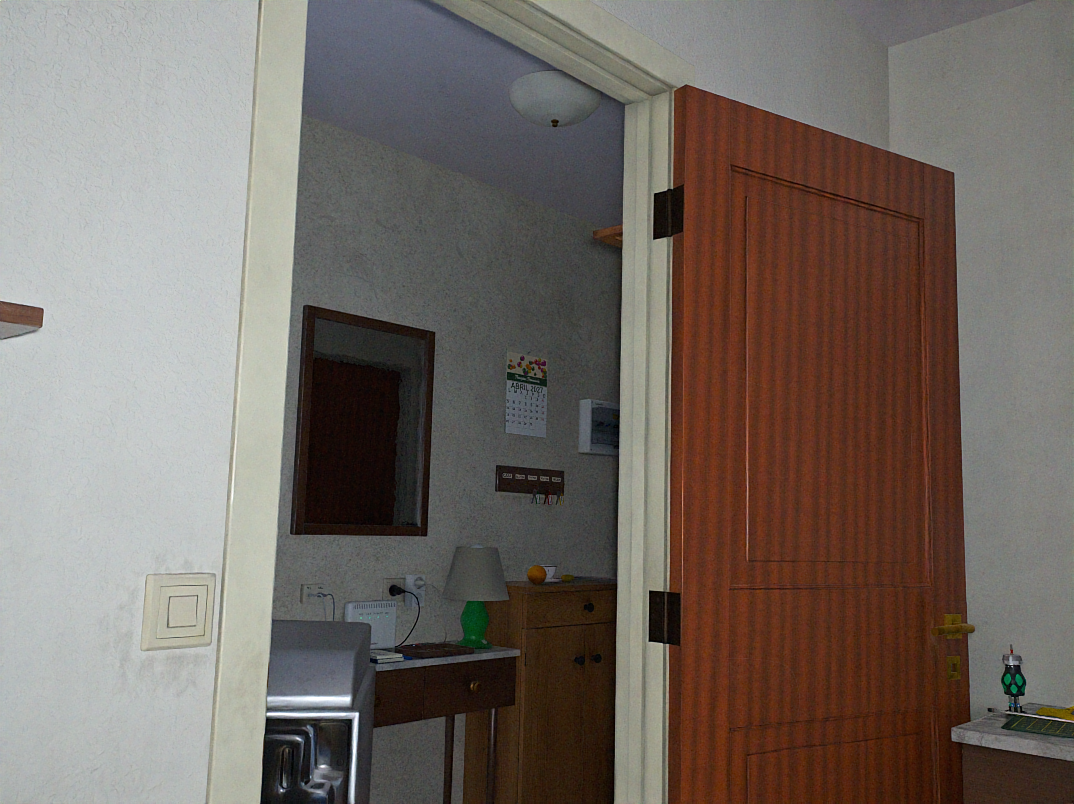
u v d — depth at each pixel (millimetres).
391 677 2919
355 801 1719
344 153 3328
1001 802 1862
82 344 1055
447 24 2620
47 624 1011
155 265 1120
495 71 2880
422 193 3572
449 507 3564
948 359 2202
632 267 1910
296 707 1725
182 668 1111
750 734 1807
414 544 3434
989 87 2490
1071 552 2249
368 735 2071
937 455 2150
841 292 2044
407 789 3342
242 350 1179
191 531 1130
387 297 3421
